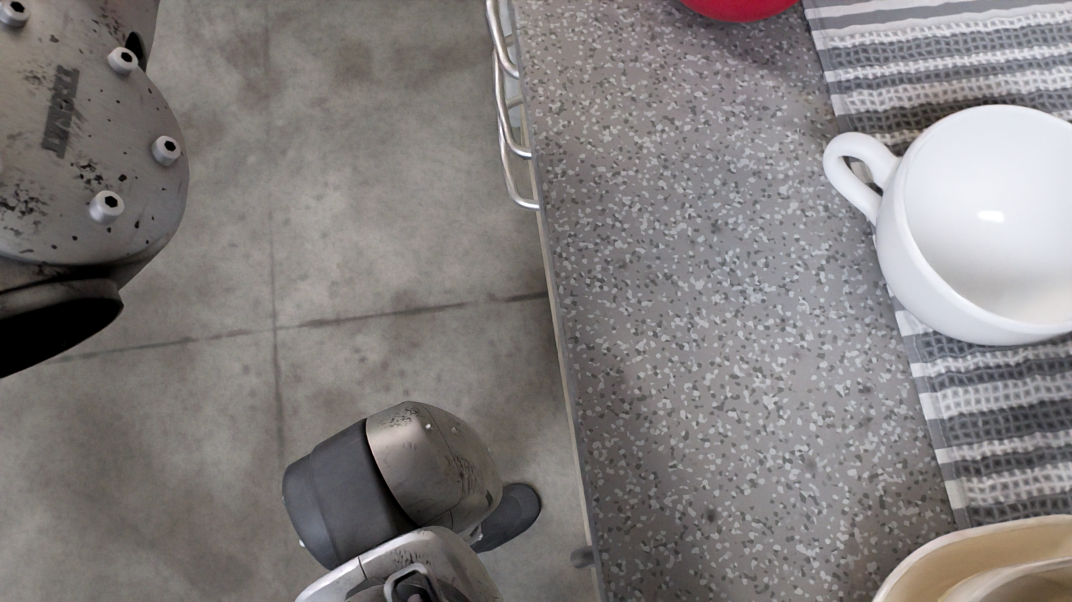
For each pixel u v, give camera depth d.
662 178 0.419
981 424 0.376
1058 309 0.360
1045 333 0.322
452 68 1.482
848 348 0.390
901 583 0.326
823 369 0.387
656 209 0.413
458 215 1.386
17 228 0.162
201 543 1.207
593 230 0.409
